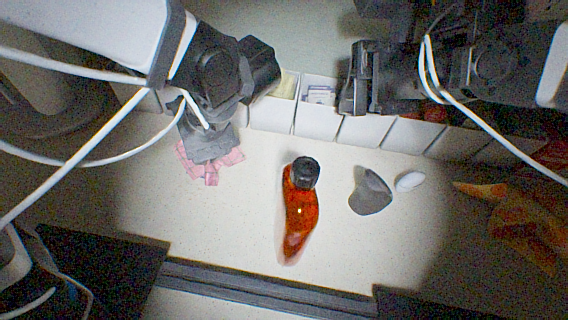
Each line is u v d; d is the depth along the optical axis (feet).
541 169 0.780
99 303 1.088
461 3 0.825
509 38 0.654
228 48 0.784
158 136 0.936
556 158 1.710
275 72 1.074
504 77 0.652
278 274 1.356
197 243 1.415
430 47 0.919
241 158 1.757
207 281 1.234
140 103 1.881
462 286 1.396
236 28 1.711
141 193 1.561
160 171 1.661
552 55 0.571
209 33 0.704
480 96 0.743
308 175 0.896
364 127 1.757
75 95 1.929
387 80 1.134
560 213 1.627
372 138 1.829
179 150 1.744
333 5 1.523
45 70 1.635
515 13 0.784
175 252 1.378
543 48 0.586
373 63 1.162
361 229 1.541
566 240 1.392
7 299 0.739
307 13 1.577
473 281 1.417
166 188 1.594
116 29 0.559
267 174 1.715
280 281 1.336
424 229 1.575
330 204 1.623
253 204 1.579
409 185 1.603
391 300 1.217
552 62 0.572
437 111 1.635
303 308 1.185
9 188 1.511
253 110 1.780
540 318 1.335
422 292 1.362
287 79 1.781
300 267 1.385
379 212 1.618
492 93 0.706
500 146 1.718
